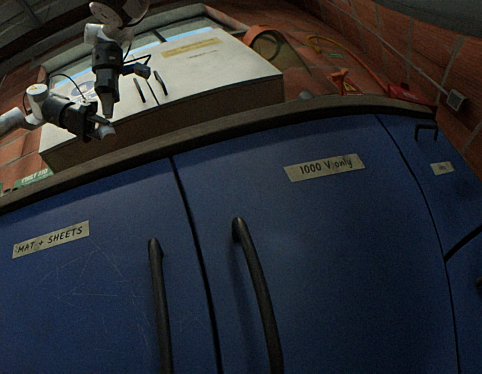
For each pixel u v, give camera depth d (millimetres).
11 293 359
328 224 179
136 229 302
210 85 614
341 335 139
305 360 153
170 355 189
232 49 635
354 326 133
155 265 228
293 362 159
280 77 501
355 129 173
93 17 1942
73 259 330
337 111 194
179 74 707
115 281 286
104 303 281
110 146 839
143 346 239
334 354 138
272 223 216
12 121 741
